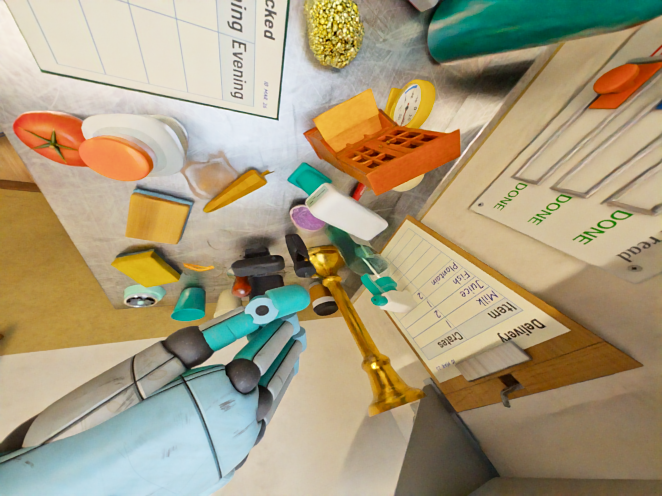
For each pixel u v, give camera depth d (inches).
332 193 8.93
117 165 5.56
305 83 10.19
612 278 8.07
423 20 9.62
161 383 3.70
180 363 4.01
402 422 17.01
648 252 7.14
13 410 13.07
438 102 12.51
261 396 4.45
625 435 7.64
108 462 2.87
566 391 9.00
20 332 16.69
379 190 7.58
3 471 2.64
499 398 9.88
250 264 15.46
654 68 7.11
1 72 7.65
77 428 3.04
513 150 11.16
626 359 6.82
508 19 7.06
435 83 11.70
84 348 16.80
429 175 14.82
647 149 7.14
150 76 8.47
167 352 4.03
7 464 2.70
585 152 8.54
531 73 10.20
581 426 8.58
